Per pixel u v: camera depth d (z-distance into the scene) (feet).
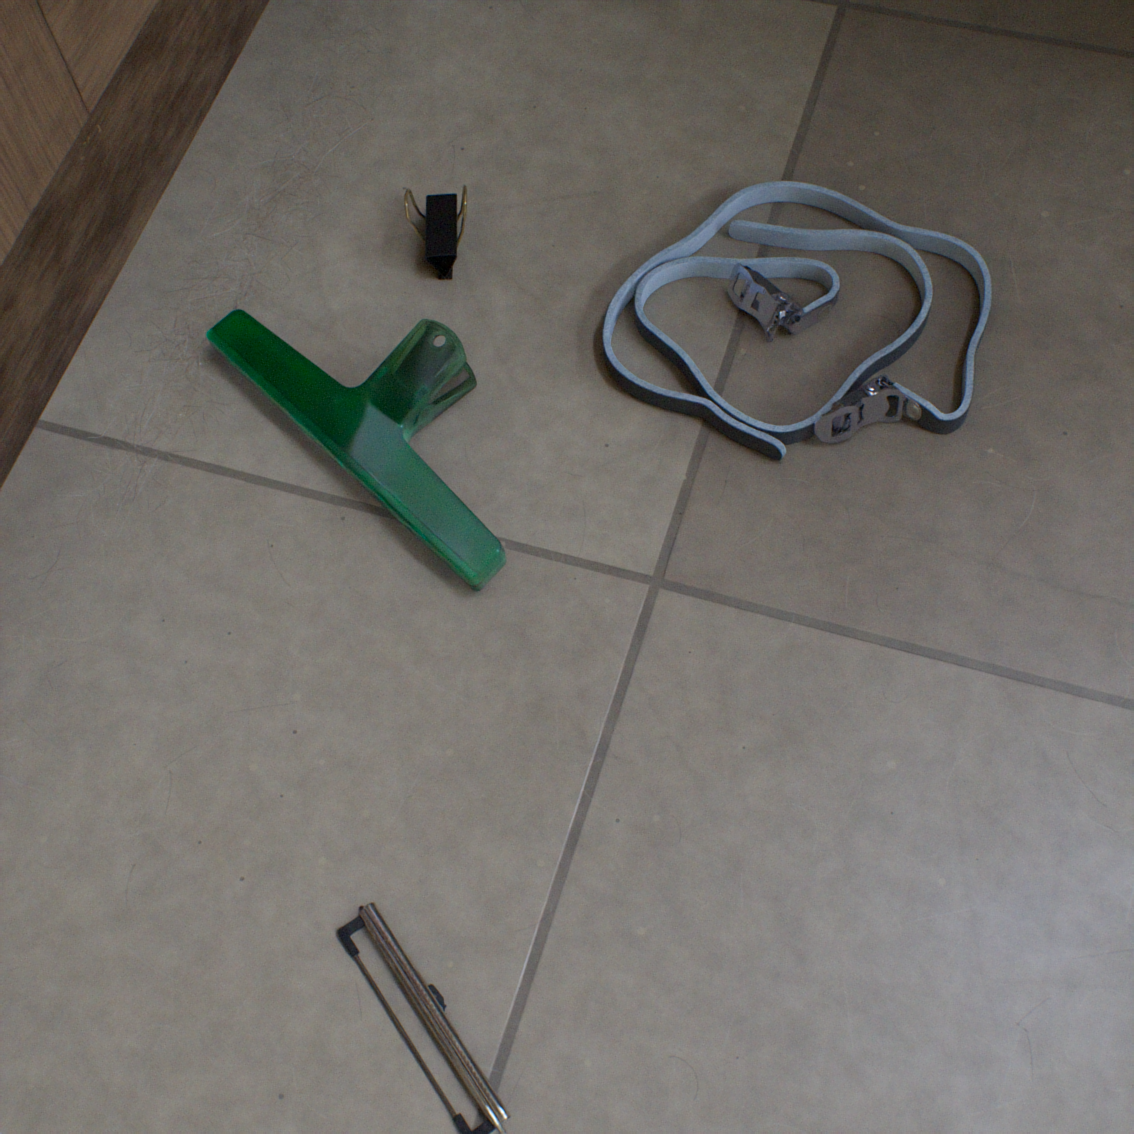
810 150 2.144
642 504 1.899
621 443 1.941
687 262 2.026
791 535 1.865
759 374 1.976
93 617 1.874
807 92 2.194
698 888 1.672
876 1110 1.555
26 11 1.424
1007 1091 1.556
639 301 2.001
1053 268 2.024
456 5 2.319
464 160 2.176
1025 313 1.994
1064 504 1.861
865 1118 1.553
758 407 1.953
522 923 1.667
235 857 1.722
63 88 1.511
